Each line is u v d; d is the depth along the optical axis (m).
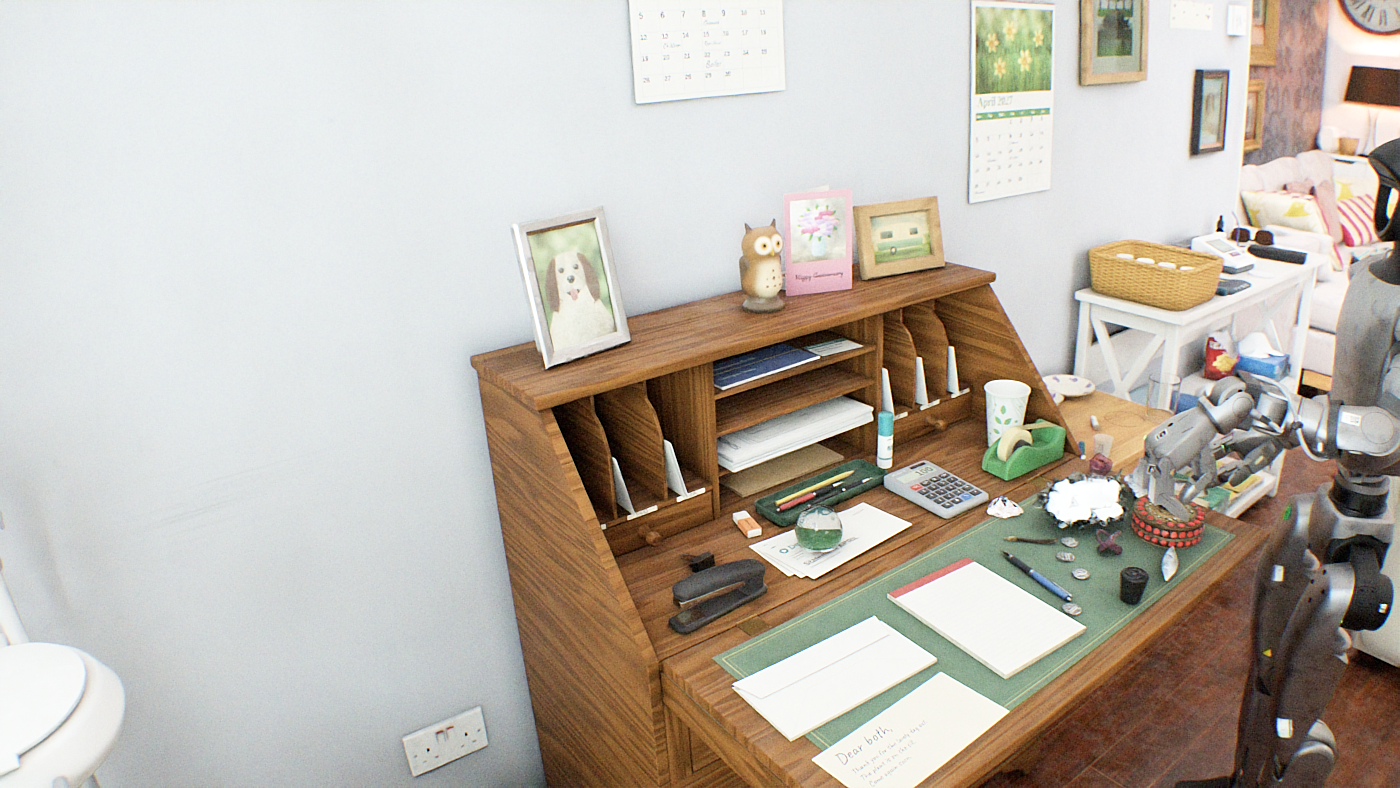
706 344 1.286
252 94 1.058
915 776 0.860
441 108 1.202
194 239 1.067
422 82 1.176
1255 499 2.625
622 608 1.079
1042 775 1.754
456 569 1.419
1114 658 0.997
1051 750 1.818
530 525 1.288
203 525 1.170
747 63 1.450
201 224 1.067
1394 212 1.029
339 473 1.265
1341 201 4.152
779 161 1.553
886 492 1.427
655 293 1.487
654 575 1.246
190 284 1.080
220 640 1.224
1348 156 4.640
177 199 1.042
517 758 1.597
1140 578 1.074
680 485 1.313
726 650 1.079
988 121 1.822
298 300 1.166
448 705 1.480
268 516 1.221
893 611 1.128
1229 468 1.506
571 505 1.131
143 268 1.041
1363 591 1.118
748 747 0.938
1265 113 4.375
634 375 1.200
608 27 1.305
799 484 1.442
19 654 0.553
